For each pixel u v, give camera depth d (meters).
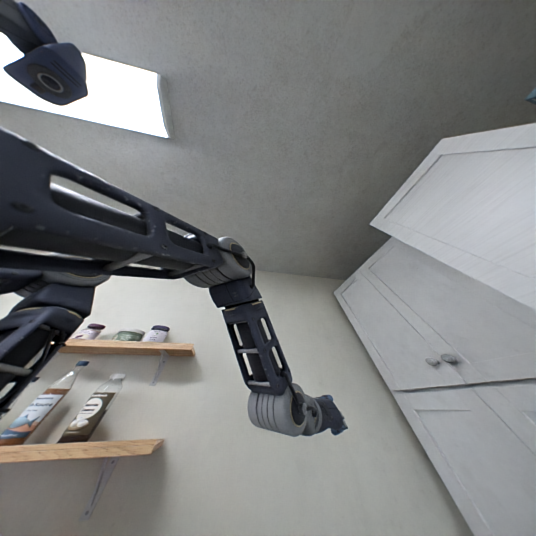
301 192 0.941
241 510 0.436
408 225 0.603
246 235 1.172
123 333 0.680
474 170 0.447
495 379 0.434
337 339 0.977
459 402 0.489
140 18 0.514
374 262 0.912
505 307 0.441
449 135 0.750
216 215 1.046
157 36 0.539
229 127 0.717
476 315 0.496
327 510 0.461
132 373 0.651
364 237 1.202
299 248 1.277
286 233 1.164
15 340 0.187
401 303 0.718
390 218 0.687
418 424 0.575
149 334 0.716
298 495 0.473
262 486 0.476
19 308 0.231
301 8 0.505
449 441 0.499
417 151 0.796
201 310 0.979
